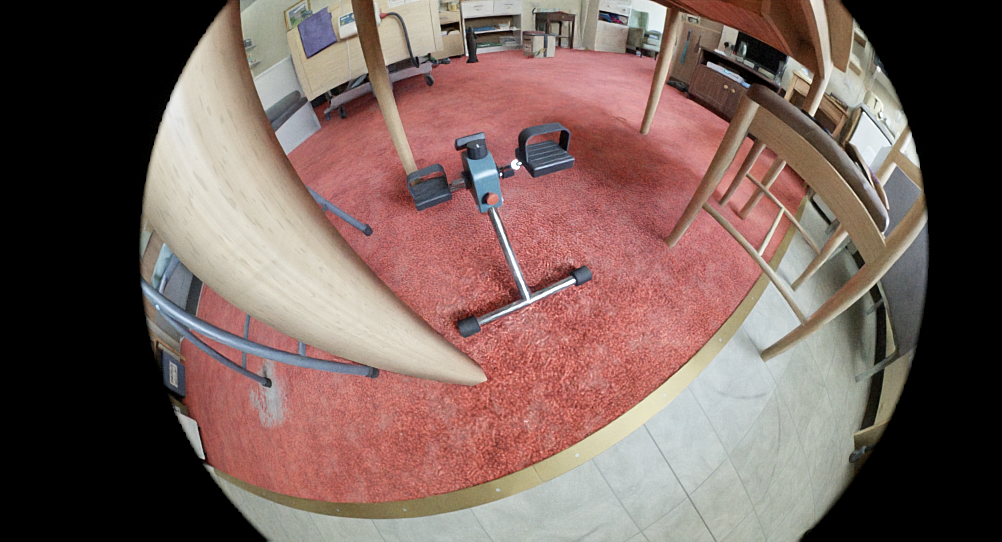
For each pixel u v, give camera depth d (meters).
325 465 0.227
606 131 0.974
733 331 0.434
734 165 0.914
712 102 1.375
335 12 0.558
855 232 0.127
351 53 0.858
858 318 0.341
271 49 0.892
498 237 0.461
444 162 0.808
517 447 0.326
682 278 0.531
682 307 0.485
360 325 0.087
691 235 0.616
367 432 0.307
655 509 0.223
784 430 0.244
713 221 0.656
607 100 1.259
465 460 0.305
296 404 0.295
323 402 0.321
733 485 0.206
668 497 0.235
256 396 0.256
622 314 0.480
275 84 0.704
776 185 0.868
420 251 0.571
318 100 1.927
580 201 0.683
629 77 1.795
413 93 1.449
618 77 1.735
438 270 0.540
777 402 0.300
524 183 0.728
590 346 0.441
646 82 1.748
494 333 0.456
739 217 0.677
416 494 0.245
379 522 0.176
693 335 0.442
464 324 0.428
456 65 2.057
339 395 0.341
